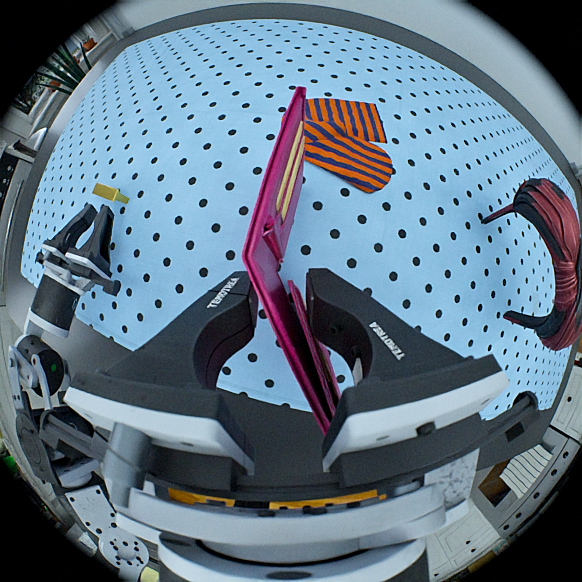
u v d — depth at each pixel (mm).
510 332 213
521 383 216
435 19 123
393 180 208
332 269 212
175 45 198
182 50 199
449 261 211
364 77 202
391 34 195
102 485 95
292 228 211
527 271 210
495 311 212
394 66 200
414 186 208
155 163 209
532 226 207
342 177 201
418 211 209
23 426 57
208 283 213
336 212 210
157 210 211
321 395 124
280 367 216
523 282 210
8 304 220
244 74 203
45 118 406
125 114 205
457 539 495
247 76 203
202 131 207
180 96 204
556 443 320
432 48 194
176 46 198
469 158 205
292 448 220
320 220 210
